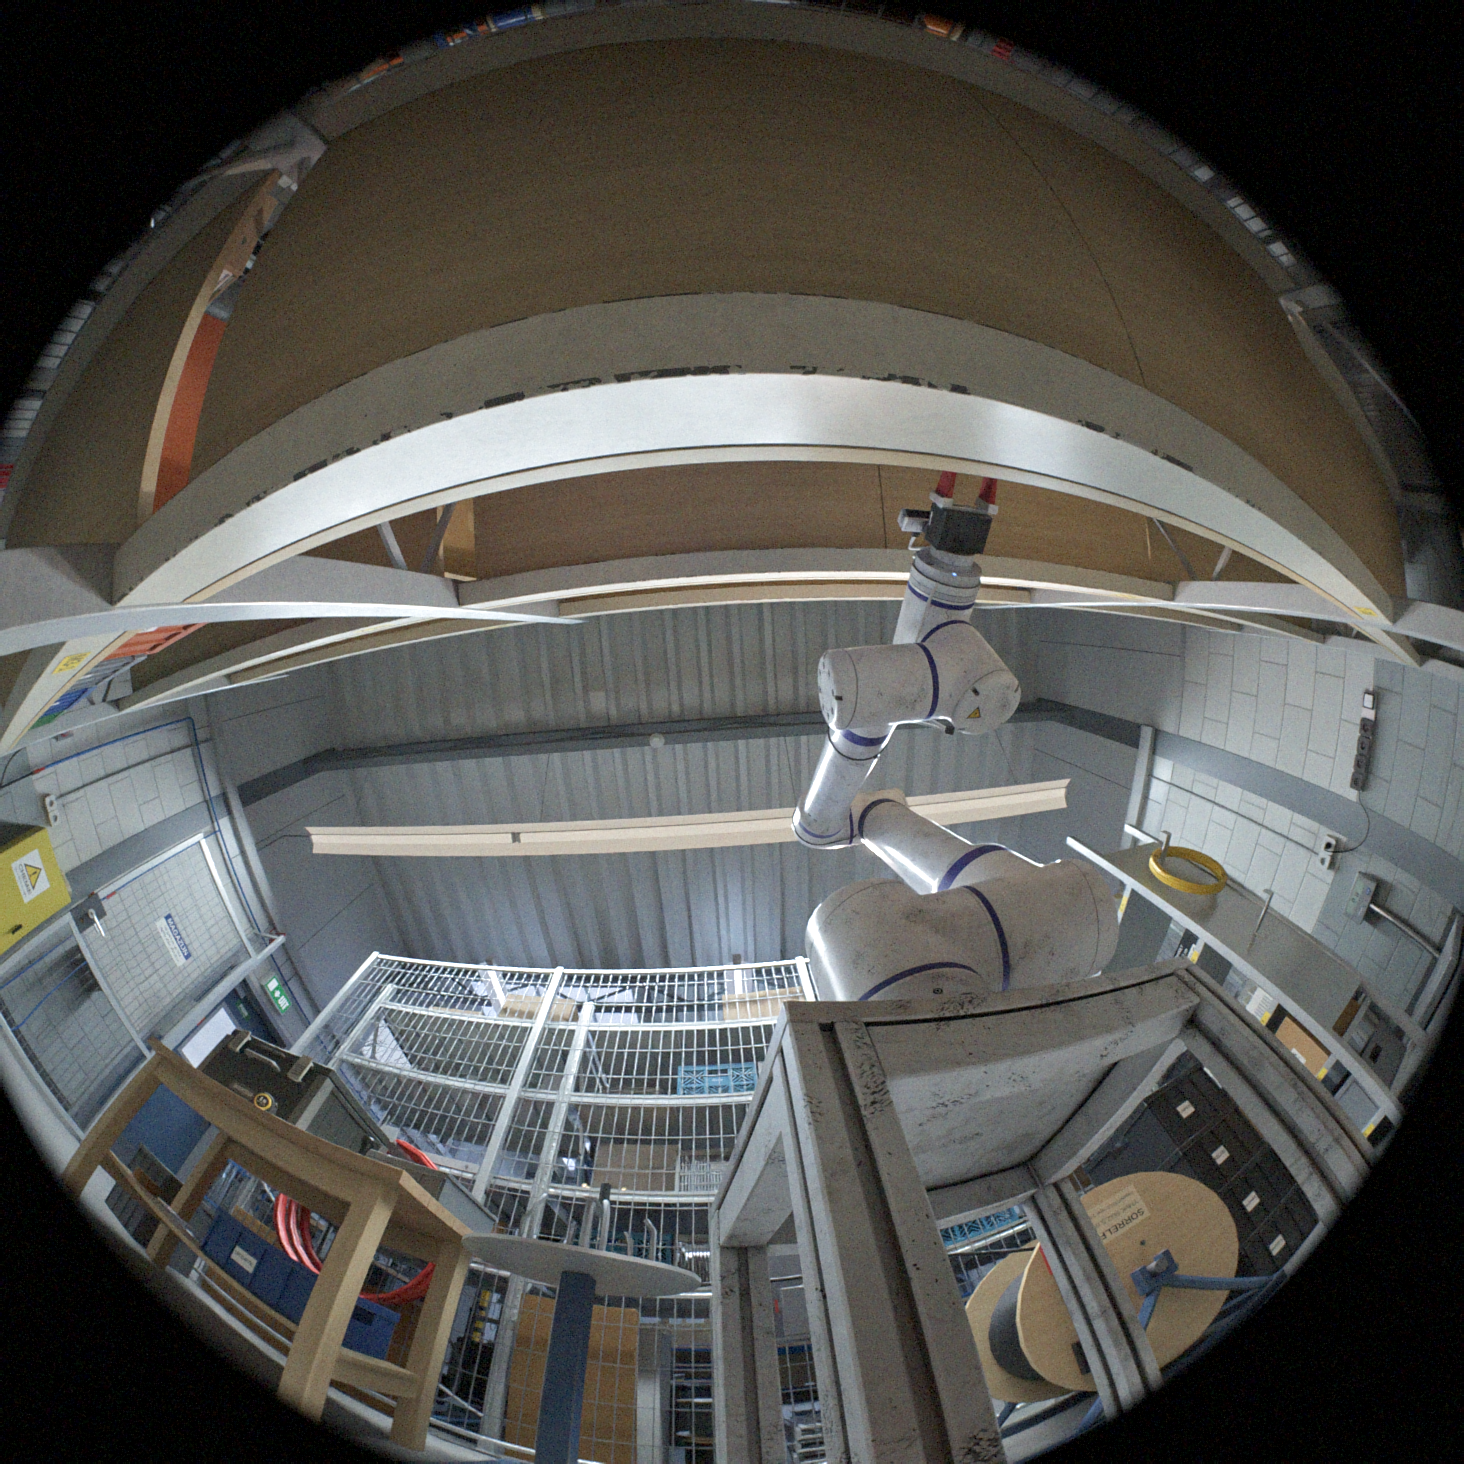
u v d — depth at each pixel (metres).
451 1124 1.692
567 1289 0.471
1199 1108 0.530
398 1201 0.555
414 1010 1.958
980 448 0.192
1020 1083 0.177
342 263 0.144
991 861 0.516
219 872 2.086
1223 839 1.634
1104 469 0.178
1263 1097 0.089
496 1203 1.226
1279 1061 0.093
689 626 3.492
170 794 1.714
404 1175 0.538
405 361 0.126
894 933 0.407
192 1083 0.516
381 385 0.128
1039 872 0.448
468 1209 0.688
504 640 3.483
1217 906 0.953
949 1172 0.267
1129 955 1.361
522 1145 1.709
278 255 0.118
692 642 3.524
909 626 0.605
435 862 3.969
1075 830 3.130
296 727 3.079
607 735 3.474
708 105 0.109
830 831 0.931
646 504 0.789
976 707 0.501
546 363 0.132
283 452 0.131
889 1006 0.212
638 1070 2.081
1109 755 2.714
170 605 0.201
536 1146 1.713
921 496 0.785
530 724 3.635
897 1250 0.087
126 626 0.175
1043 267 0.158
